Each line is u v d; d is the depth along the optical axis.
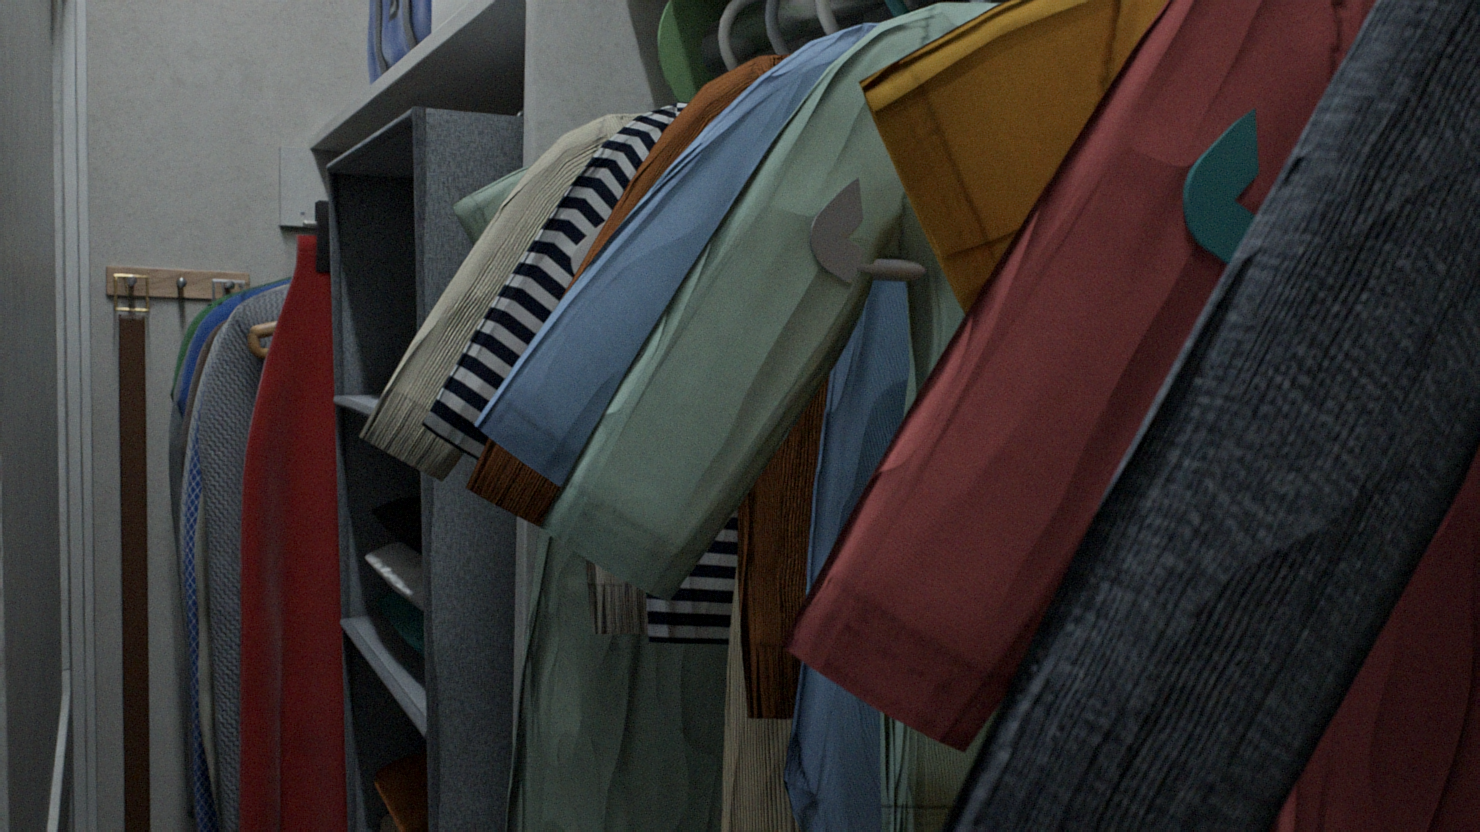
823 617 0.203
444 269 0.672
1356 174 0.147
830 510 0.390
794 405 0.330
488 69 1.070
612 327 0.359
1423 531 0.159
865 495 0.205
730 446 0.324
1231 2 0.213
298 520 0.997
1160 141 0.211
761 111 0.369
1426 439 0.155
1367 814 0.239
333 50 1.633
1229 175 0.215
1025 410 0.207
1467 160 0.154
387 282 0.944
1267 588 0.145
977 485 0.206
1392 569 0.155
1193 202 0.213
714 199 0.366
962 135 0.245
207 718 1.097
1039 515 0.210
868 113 0.327
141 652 1.552
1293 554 0.146
